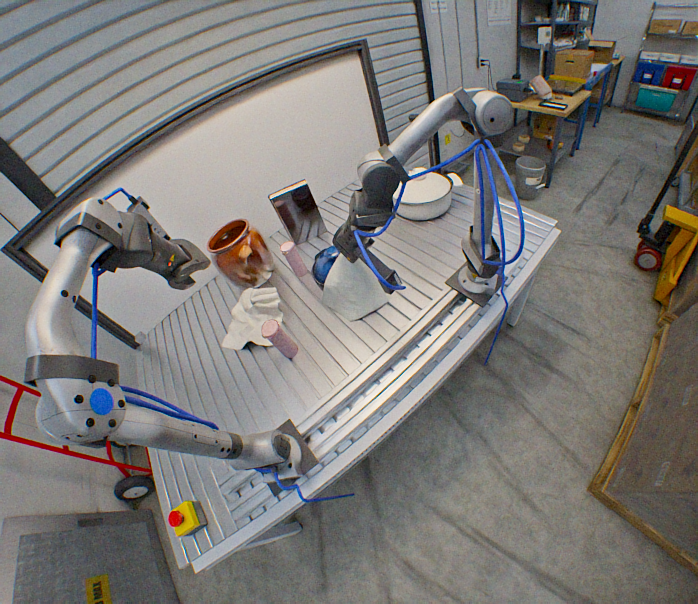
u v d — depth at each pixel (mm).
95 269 272
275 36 993
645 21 1952
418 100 1778
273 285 976
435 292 770
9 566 446
